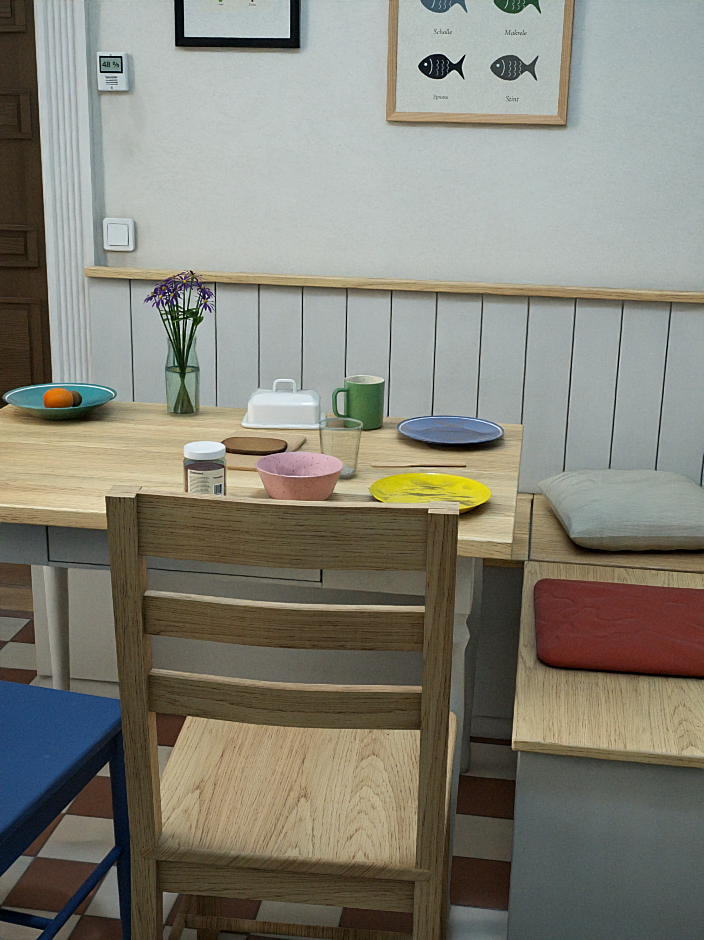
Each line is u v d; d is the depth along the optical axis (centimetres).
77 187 308.5
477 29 283.8
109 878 228.9
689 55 279.6
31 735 187.7
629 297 289.0
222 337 310.3
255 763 181.1
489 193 294.9
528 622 232.4
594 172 289.8
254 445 228.6
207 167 303.8
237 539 141.7
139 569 145.7
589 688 206.6
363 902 160.6
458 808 253.9
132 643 149.2
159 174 306.2
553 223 294.5
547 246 296.2
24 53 457.3
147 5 295.4
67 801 182.7
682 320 291.3
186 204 307.2
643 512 266.2
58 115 304.6
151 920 162.8
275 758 182.6
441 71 287.6
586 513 267.5
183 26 293.8
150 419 252.3
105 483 210.2
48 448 230.2
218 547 142.5
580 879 196.9
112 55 298.0
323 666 282.5
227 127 300.4
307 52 292.5
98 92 303.0
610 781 191.3
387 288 297.5
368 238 302.4
